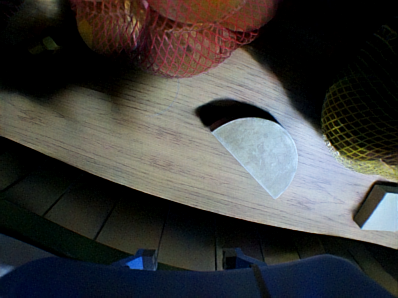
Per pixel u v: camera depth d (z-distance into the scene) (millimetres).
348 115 149
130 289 75
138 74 221
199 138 251
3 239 153
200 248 298
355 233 319
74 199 295
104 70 220
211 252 296
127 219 304
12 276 70
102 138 259
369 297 61
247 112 221
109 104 238
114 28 139
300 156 253
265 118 207
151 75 221
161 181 282
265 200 287
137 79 224
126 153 266
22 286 67
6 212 208
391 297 61
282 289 72
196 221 353
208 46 151
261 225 394
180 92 228
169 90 228
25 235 194
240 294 73
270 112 231
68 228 242
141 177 281
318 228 312
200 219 361
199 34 131
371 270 333
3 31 199
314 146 246
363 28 176
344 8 170
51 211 253
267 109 230
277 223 307
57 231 219
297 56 200
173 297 72
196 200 293
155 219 326
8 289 64
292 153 223
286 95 221
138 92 231
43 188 284
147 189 290
